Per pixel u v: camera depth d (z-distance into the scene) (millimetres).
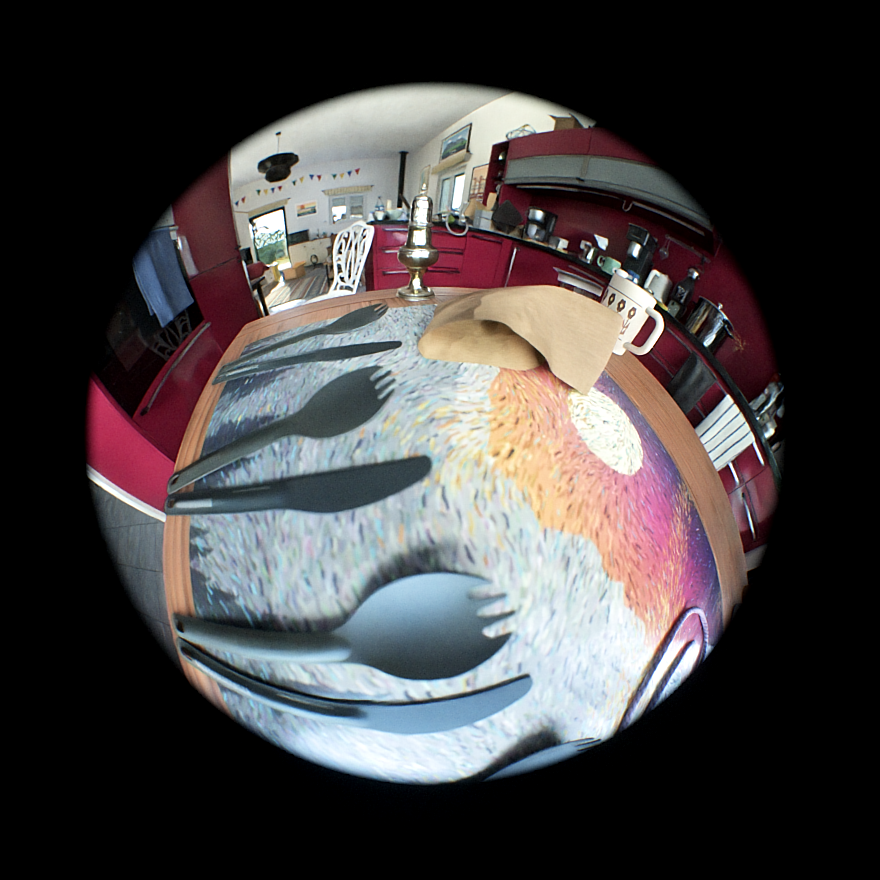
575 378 118
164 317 187
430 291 209
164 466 274
